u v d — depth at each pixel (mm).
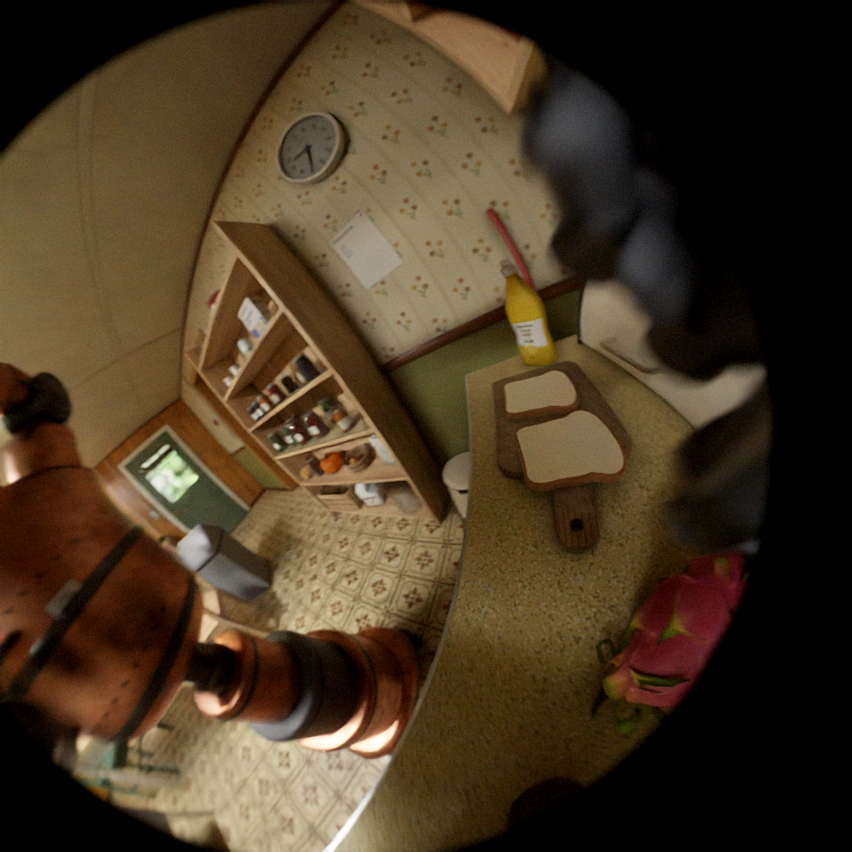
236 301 809
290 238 659
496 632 93
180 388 2525
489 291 498
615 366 145
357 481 1136
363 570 1122
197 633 183
